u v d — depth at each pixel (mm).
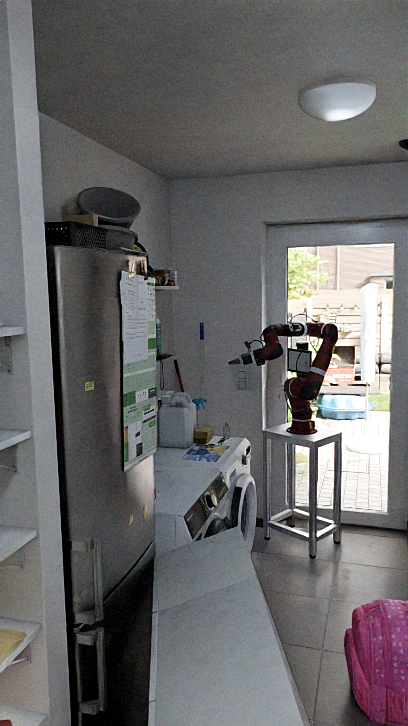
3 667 1301
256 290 3854
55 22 1623
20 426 1392
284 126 2686
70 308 1498
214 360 4010
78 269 1528
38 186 1380
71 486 1532
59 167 2562
